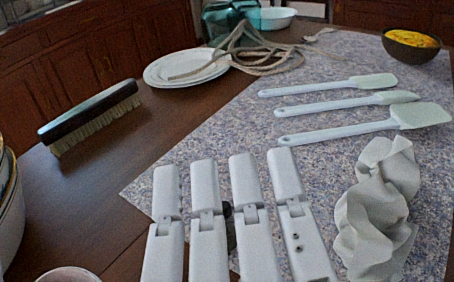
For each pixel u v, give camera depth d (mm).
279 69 500
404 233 201
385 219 198
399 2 1264
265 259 99
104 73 1604
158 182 135
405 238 200
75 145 403
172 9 1906
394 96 376
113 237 262
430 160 284
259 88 464
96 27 1486
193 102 456
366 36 631
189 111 435
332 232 237
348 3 1449
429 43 432
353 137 336
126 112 461
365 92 418
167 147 369
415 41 446
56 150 380
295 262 96
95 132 425
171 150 361
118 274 229
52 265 238
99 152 380
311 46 599
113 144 391
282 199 124
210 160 139
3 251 199
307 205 119
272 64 518
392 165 204
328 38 635
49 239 265
